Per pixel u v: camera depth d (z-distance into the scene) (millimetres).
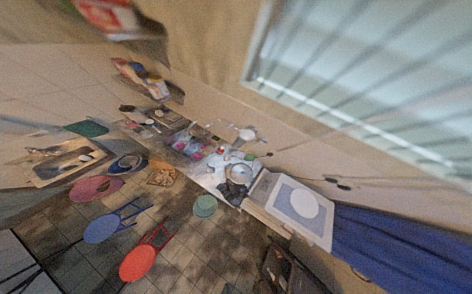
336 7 223
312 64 322
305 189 674
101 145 911
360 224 595
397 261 440
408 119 280
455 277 343
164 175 1434
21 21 400
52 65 512
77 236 1002
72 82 595
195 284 971
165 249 1062
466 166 326
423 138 312
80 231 1023
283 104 386
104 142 1003
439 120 231
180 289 939
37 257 894
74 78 590
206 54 389
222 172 844
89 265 921
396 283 392
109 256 970
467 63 204
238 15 257
